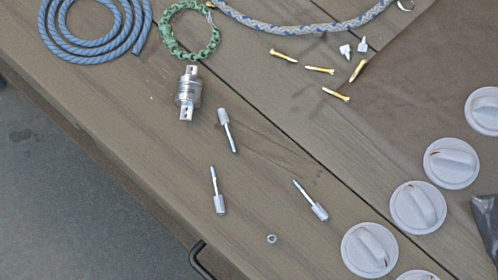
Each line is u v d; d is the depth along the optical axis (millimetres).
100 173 1673
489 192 814
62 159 1686
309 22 890
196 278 1590
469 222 802
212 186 820
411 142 834
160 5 900
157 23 892
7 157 1688
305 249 795
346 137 839
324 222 805
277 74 866
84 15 896
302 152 833
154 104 855
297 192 817
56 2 894
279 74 866
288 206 811
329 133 840
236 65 871
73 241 1620
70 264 1602
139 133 842
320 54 875
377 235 788
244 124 845
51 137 1704
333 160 829
